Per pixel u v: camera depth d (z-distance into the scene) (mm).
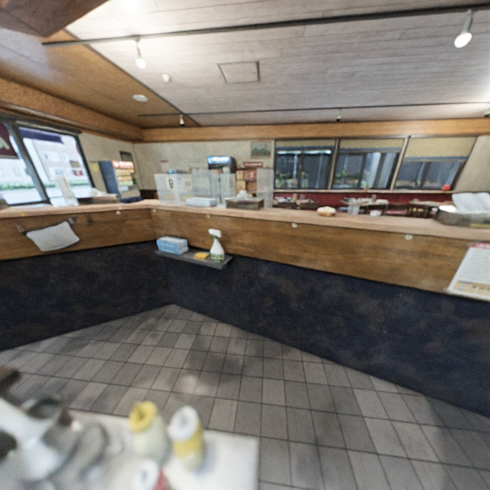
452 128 4004
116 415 1030
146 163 5039
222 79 2322
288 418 1016
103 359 1343
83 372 1255
